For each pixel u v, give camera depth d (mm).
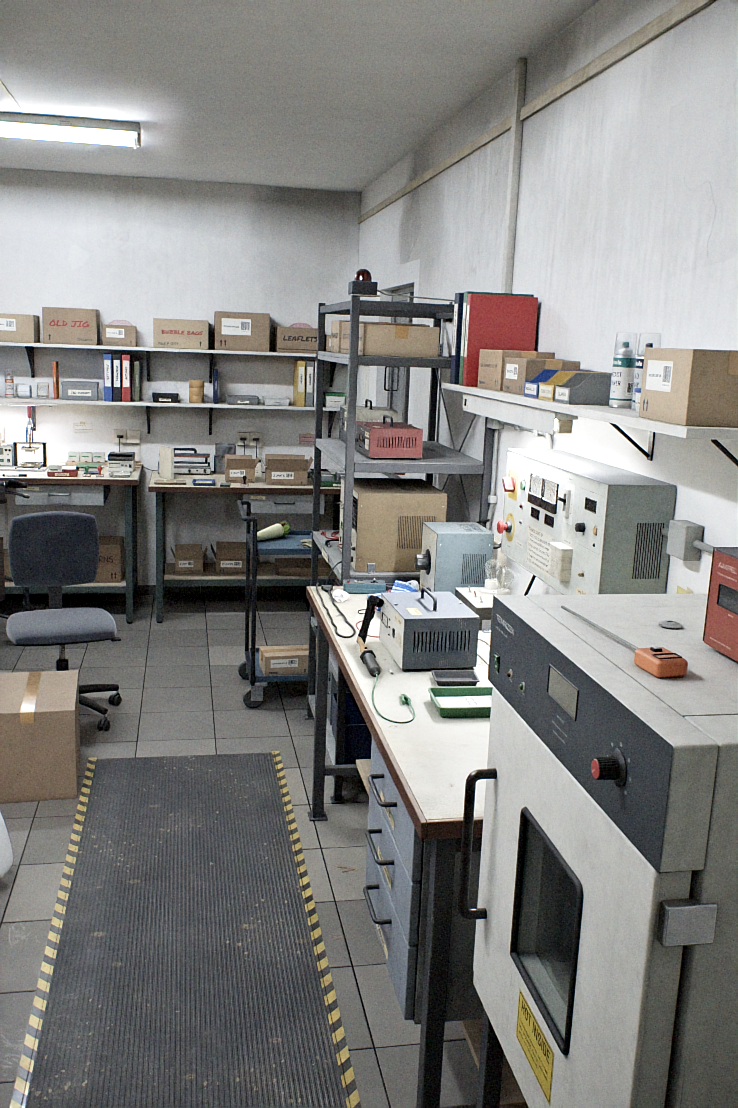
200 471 6421
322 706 3603
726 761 1073
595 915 1257
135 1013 2595
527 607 1599
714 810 1085
